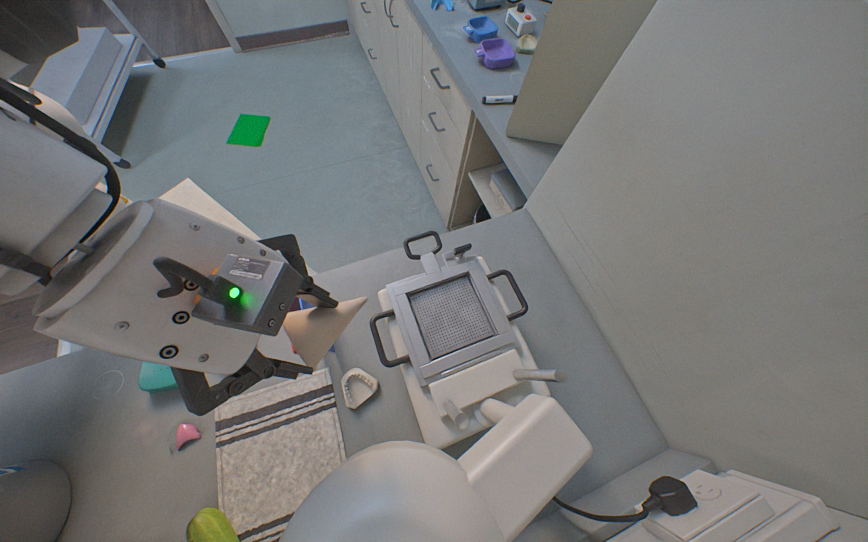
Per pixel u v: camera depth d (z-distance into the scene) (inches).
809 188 9.62
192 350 6.51
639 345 18.94
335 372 19.99
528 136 27.30
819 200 9.50
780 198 10.36
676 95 12.37
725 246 12.47
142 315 5.70
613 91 14.98
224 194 64.95
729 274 12.67
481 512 7.17
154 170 66.73
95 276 4.87
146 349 5.82
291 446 17.99
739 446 14.76
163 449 17.77
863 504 10.92
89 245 6.07
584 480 18.11
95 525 16.21
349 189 67.06
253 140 71.42
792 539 10.85
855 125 8.37
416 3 36.38
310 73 82.81
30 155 4.21
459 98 34.26
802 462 12.36
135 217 5.47
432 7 36.05
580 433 8.20
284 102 77.60
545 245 24.84
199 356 6.64
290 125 74.33
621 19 17.90
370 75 83.65
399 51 50.68
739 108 10.61
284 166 68.90
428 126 48.91
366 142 73.16
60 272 6.05
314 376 19.69
